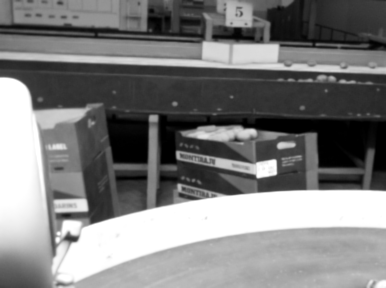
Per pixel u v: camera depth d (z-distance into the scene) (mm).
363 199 1972
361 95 3575
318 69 4092
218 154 2275
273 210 1909
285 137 2193
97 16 8877
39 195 191
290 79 3735
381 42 5046
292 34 9716
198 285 1520
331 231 1913
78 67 3915
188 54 4217
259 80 3485
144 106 3467
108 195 1898
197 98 3484
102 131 1874
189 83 3453
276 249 1757
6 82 216
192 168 2423
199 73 4003
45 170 207
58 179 1669
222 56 4097
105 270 1575
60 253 574
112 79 3404
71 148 1642
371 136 4325
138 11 8849
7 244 185
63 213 1698
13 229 184
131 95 3441
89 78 3389
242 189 2190
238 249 1743
